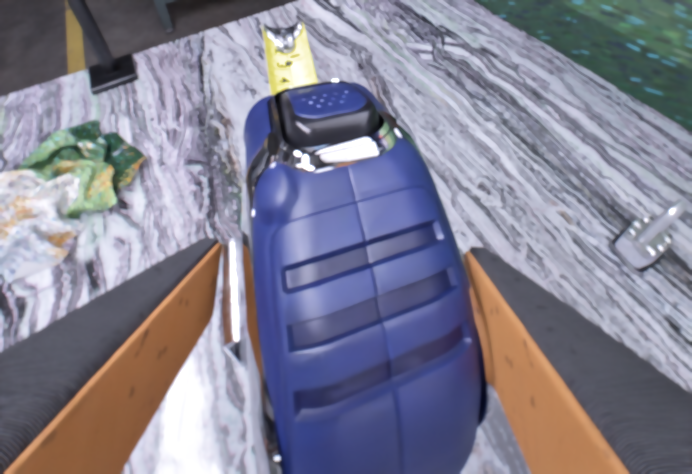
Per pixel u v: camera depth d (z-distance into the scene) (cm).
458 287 6.8
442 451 6.1
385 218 7.0
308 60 19.1
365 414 5.6
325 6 73.9
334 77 57.4
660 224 32.5
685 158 46.9
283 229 6.7
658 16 49.4
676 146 48.4
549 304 6.4
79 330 5.2
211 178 43.1
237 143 47.1
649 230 33.6
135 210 39.8
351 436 5.5
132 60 57.7
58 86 54.3
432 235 7.2
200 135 47.9
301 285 6.3
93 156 43.5
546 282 35.2
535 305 6.3
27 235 34.0
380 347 5.9
